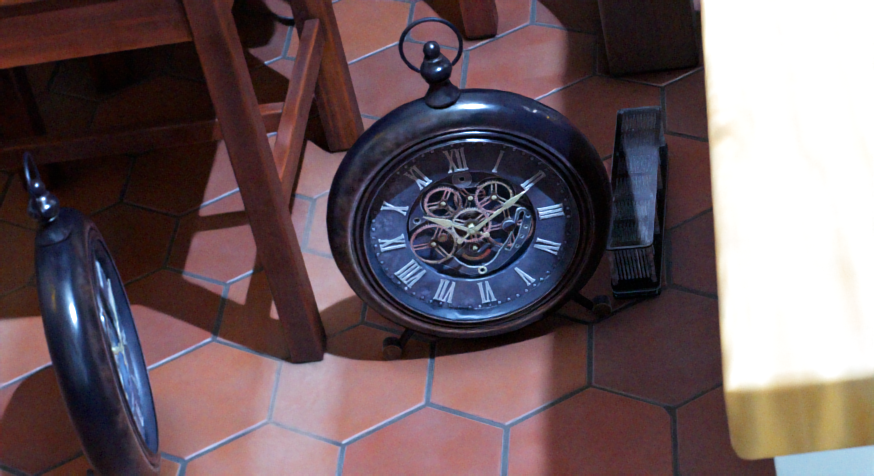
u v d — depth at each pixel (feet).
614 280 6.595
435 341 6.619
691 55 7.699
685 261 6.763
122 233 7.390
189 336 6.820
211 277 7.083
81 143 6.841
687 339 6.433
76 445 6.434
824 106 2.025
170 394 6.580
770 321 1.765
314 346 6.553
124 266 7.215
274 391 6.527
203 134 6.827
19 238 7.468
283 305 6.450
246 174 6.145
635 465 5.995
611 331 6.521
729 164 1.967
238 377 6.602
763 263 1.833
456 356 6.530
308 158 7.615
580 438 6.126
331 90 7.437
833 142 1.972
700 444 6.028
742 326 1.765
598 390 6.293
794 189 1.918
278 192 6.246
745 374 1.713
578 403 6.257
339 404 6.418
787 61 2.103
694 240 6.850
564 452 6.085
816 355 1.720
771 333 1.752
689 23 7.615
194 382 6.614
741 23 2.178
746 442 1.737
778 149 1.976
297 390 6.505
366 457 6.193
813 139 1.981
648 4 7.563
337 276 6.978
